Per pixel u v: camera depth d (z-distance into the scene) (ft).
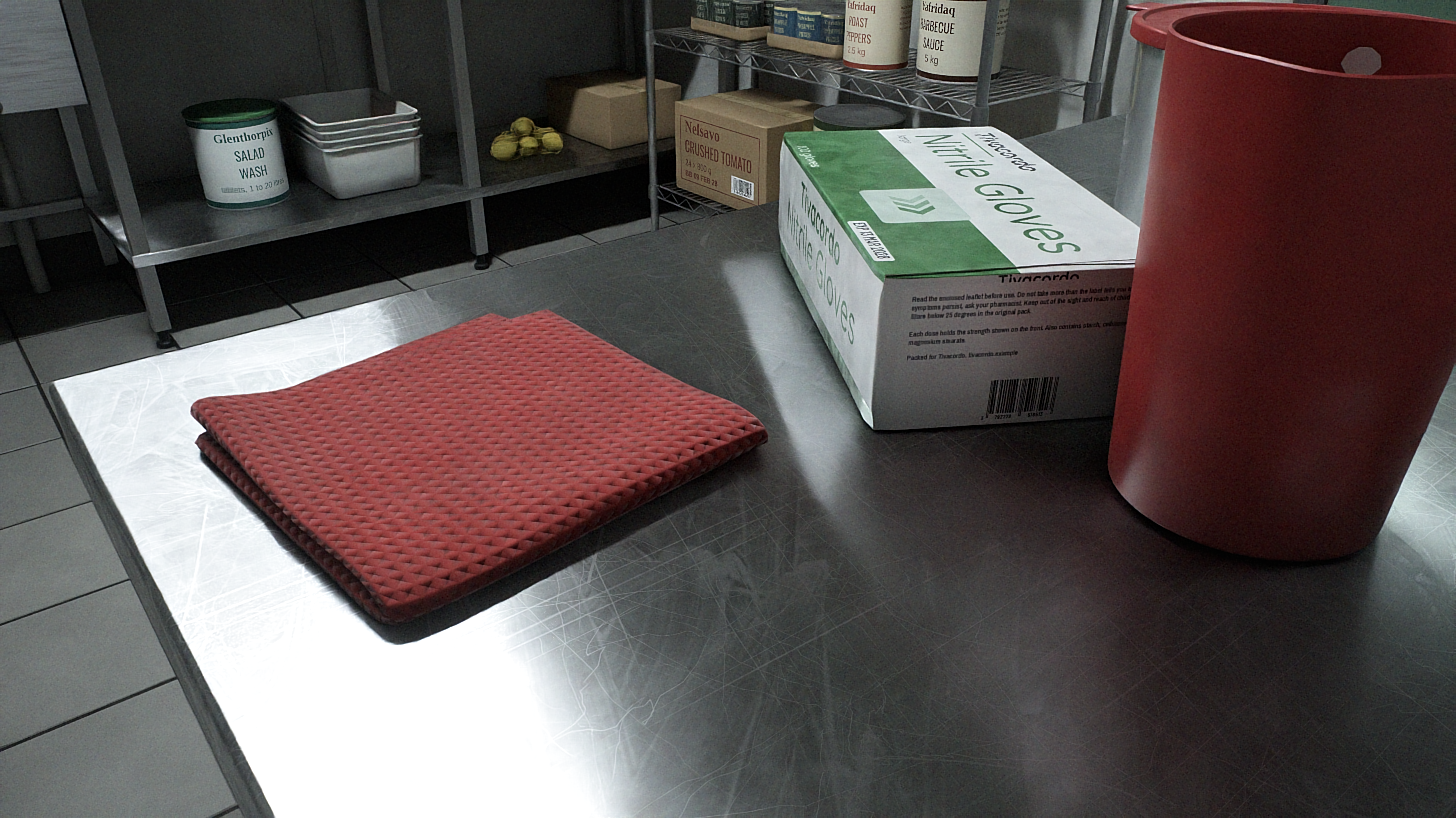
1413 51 1.113
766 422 1.378
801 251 1.715
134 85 9.396
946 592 1.071
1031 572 1.101
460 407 1.331
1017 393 1.348
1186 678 0.963
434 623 1.027
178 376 1.488
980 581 1.087
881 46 7.867
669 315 1.681
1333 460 1.040
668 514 1.192
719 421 1.287
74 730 4.831
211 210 8.940
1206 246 1.008
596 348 1.477
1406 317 0.958
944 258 1.304
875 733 0.903
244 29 9.780
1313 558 1.107
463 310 1.695
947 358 1.310
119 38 9.191
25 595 5.679
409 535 1.082
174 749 4.732
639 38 12.221
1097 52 7.546
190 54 9.580
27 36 7.018
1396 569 1.107
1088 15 7.737
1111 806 0.837
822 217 1.548
